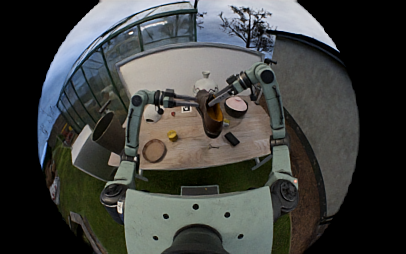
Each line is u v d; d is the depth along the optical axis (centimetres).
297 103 132.7
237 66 76.6
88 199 54.1
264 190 10.3
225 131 69.9
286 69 133.5
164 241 5.9
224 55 67.9
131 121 27.3
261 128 70.9
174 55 65.0
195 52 65.0
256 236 5.4
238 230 7.0
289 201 8.3
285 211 7.5
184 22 928.6
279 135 25.6
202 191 81.2
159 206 9.7
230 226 7.6
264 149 57.9
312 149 93.2
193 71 80.2
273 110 22.2
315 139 86.5
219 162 54.6
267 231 5.4
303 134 123.3
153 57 62.3
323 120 62.0
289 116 166.9
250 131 69.2
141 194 10.5
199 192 80.6
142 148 61.3
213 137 38.3
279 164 19.0
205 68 78.6
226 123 68.4
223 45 57.8
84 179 76.5
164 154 58.7
